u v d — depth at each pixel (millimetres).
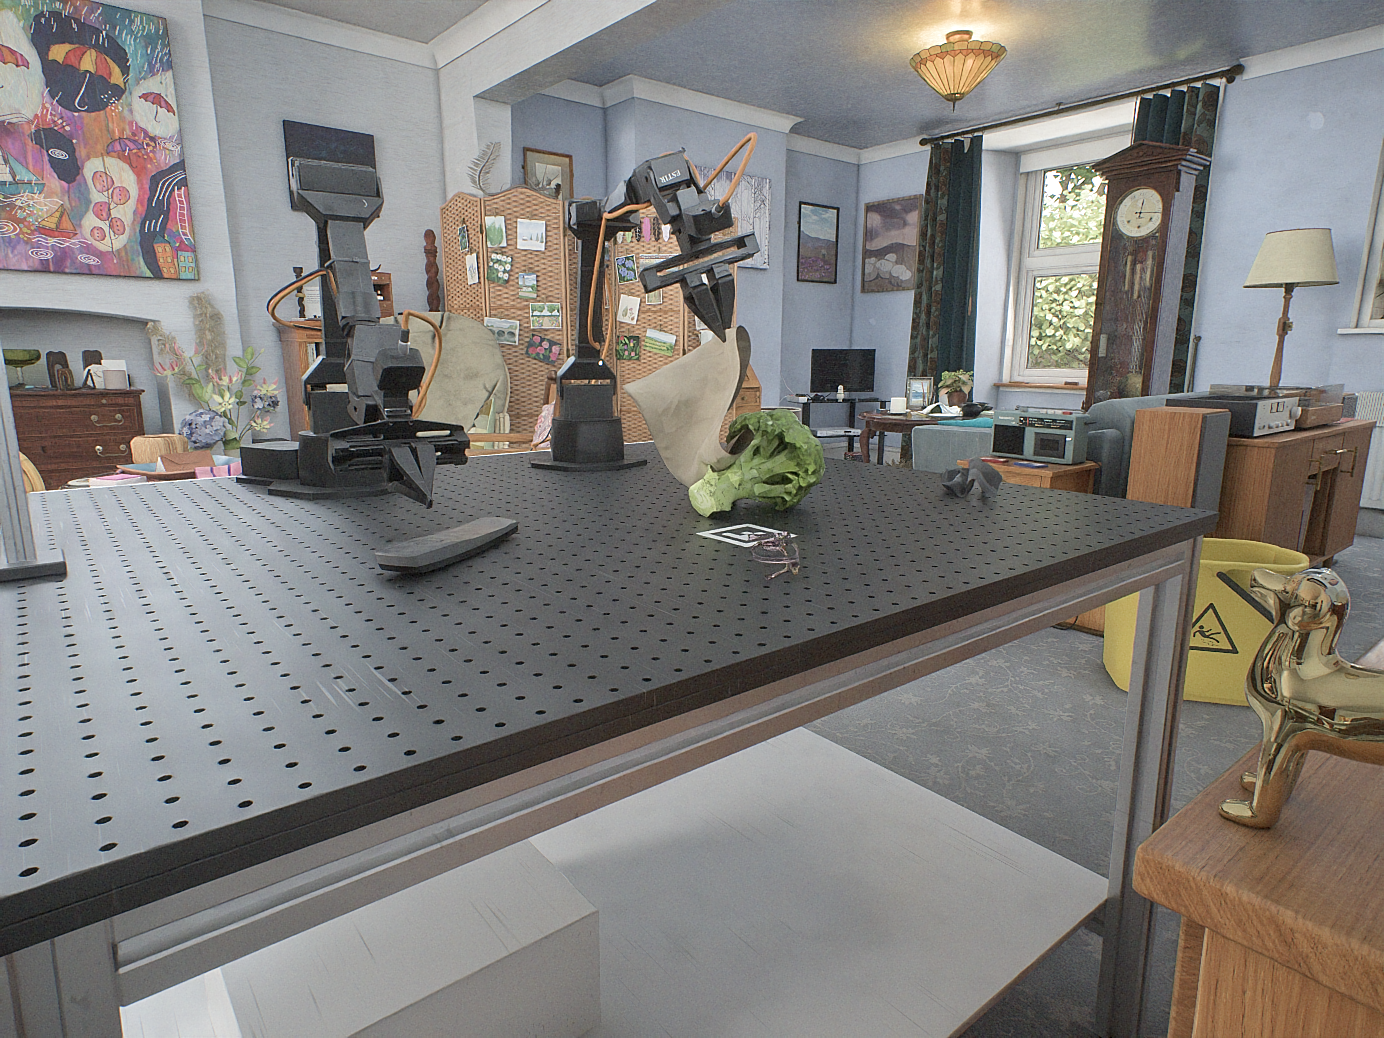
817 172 6484
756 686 565
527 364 4439
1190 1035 478
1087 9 3935
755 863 1250
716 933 1103
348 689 505
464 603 671
